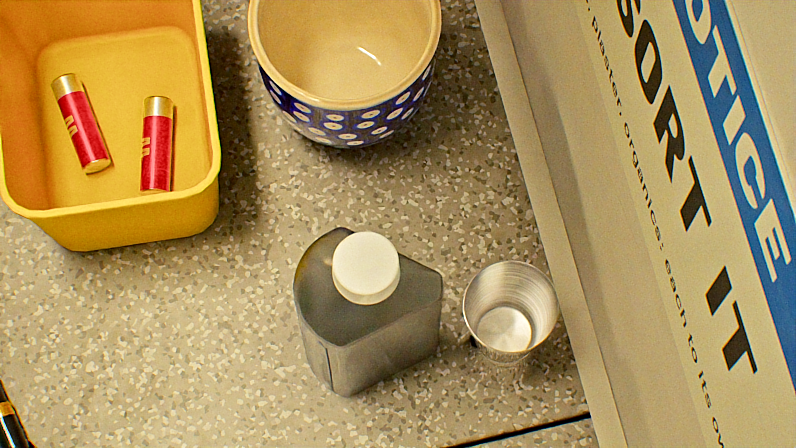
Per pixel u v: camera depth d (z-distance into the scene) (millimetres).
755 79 513
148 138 903
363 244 750
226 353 889
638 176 692
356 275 747
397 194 912
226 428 879
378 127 860
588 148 793
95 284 899
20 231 906
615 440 873
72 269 901
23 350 889
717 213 585
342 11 914
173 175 912
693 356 671
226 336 891
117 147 917
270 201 911
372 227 907
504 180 914
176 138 918
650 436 808
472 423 879
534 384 885
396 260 749
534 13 848
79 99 909
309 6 902
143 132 907
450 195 912
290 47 912
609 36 685
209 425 879
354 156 918
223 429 878
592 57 726
